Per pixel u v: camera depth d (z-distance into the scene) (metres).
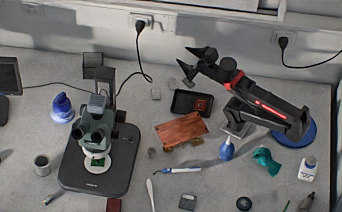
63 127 3.072
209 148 3.046
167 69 3.253
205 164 3.005
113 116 2.780
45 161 2.950
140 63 3.018
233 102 2.999
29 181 2.932
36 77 3.202
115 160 2.961
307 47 2.967
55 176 2.949
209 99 3.173
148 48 3.201
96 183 2.903
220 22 2.911
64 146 3.024
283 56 3.143
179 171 2.971
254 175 2.987
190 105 3.153
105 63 3.257
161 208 2.892
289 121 2.849
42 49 3.287
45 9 2.966
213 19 2.905
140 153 3.021
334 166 3.085
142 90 3.188
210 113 3.117
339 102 3.150
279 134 3.081
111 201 2.842
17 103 3.127
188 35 2.994
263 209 2.907
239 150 3.047
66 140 3.040
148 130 3.081
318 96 3.208
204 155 3.028
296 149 3.060
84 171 2.929
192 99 3.170
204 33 2.971
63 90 3.172
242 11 2.471
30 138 3.038
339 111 3.125
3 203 2.877
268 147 3.060
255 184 2.965
